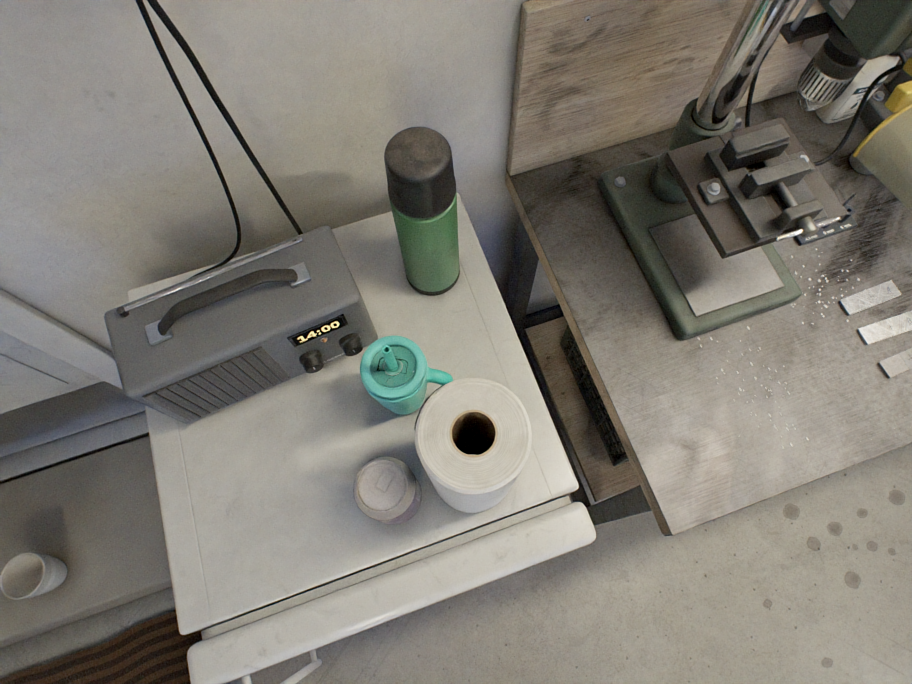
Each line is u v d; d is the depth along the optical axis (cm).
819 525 149.4
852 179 92.4
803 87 56.5
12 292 81.1
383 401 64.3
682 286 81.9
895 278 86.1
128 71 57.7
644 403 79.4
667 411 79.0
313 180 81.3
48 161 63.9
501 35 69.5
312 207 86.6
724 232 67.8
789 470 76.1
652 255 84.1
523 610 142.6
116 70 57.2
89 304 89.5
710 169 70.8
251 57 60.9
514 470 49.8
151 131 64.9
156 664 138.4
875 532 148.7
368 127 75.7
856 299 84.2
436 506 70.9
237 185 77.2
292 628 66.5
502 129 85.3
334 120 72.6
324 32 61.1
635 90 84.0
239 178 76.1
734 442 77.4
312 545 69.3
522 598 143.6
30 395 118.2
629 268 86.9
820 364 81.3
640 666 138.1
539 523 70.5
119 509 137.4
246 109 66.6
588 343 82.6
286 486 71.8
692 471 76.1
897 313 84.0
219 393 69.0
